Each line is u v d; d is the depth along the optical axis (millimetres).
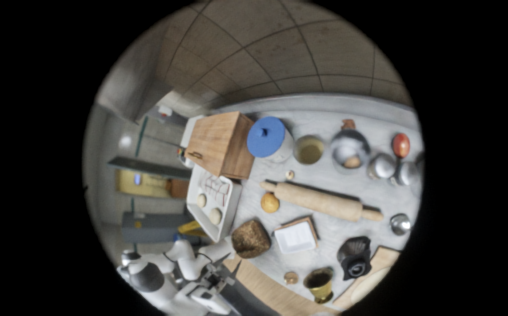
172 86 456
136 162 1595
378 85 137
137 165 1471
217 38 180
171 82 422
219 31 156
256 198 464
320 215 304
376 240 169
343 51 122
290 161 404
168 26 106
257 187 471
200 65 298
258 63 261
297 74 258
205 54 242
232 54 240
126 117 169
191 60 269
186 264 425
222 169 388
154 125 1885
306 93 313
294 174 386
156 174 1538
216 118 470
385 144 203
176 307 88
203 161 465
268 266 360
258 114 545
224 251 640
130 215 1552
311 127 373
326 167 322
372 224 194
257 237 361
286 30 131
